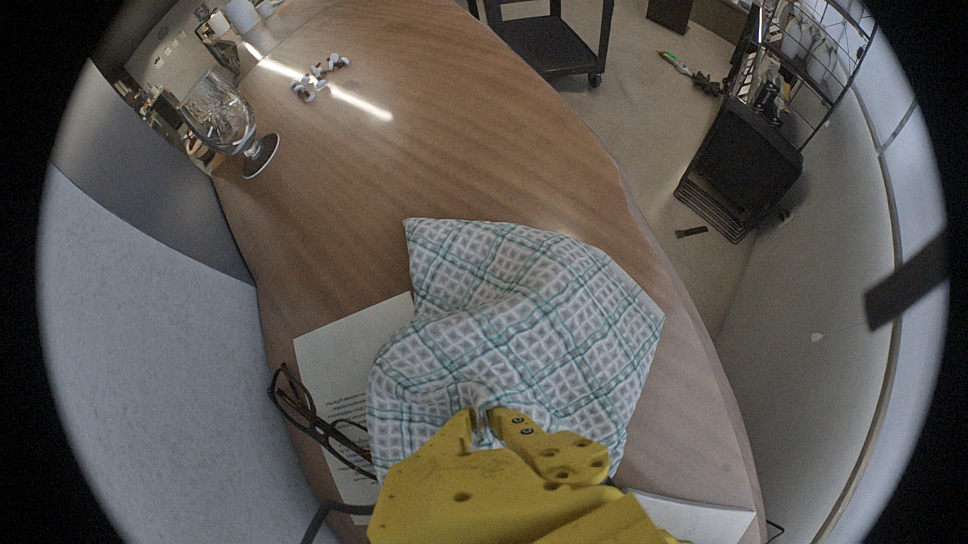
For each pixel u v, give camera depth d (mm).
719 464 165
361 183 280
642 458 181
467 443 124
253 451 166
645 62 1536
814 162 676
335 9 492
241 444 157
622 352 183
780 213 922
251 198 307
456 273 222
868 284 259
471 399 152
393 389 157
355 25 419
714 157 972
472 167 268
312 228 273
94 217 57
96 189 58
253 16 678
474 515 53
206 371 158
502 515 53
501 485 63
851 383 222
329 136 312
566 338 176
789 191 884
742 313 915
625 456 184
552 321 175
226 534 83
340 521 186
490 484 64
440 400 155
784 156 668
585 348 177
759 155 770
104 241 70
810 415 306
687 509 146
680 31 1619
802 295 554
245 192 313
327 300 248
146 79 1897
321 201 282
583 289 188
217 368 172
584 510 53
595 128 1394
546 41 1395
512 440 110
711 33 1661
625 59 1555
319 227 272
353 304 244
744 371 685
